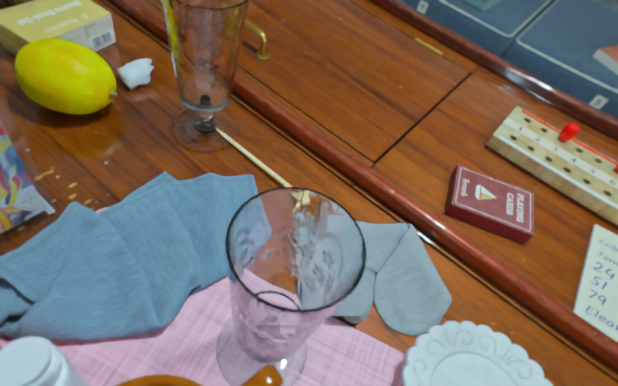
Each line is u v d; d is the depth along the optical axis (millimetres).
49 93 435
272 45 629
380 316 404
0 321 331
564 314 417
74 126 473
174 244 386
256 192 462
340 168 499
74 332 334
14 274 341
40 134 458
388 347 385
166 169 460
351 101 586
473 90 652
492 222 480
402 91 620
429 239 468
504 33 1373
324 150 499
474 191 498
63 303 336
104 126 480
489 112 626
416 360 359
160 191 430
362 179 485
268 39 636
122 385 199
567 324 417
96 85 446
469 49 692
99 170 444
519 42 1357
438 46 709
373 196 491
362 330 392
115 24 590
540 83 657
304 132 506
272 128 531
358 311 380
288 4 703
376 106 589
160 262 380
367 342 385
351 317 387
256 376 214
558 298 453
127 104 506
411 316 407
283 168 491
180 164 468
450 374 364
